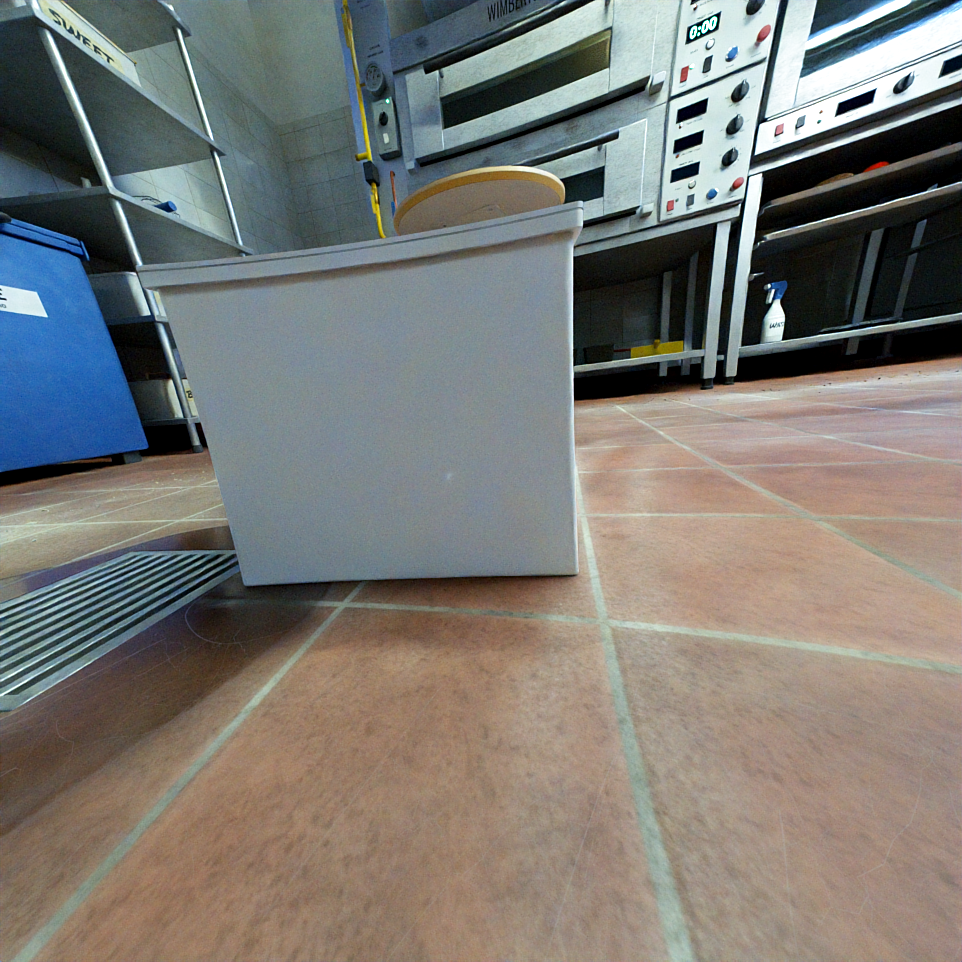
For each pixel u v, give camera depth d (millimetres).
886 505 411
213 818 176
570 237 263
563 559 316
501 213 1332
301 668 249
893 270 2183
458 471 310
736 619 256
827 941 132
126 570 445
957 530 356
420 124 1775
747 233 1748
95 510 734
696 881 141
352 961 133
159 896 157
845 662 223
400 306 286
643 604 276
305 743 199
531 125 1694
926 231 2044
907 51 1527
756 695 203
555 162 1676
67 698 261
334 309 293
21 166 1616
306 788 179
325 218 2974
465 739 189
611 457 712
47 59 1313
